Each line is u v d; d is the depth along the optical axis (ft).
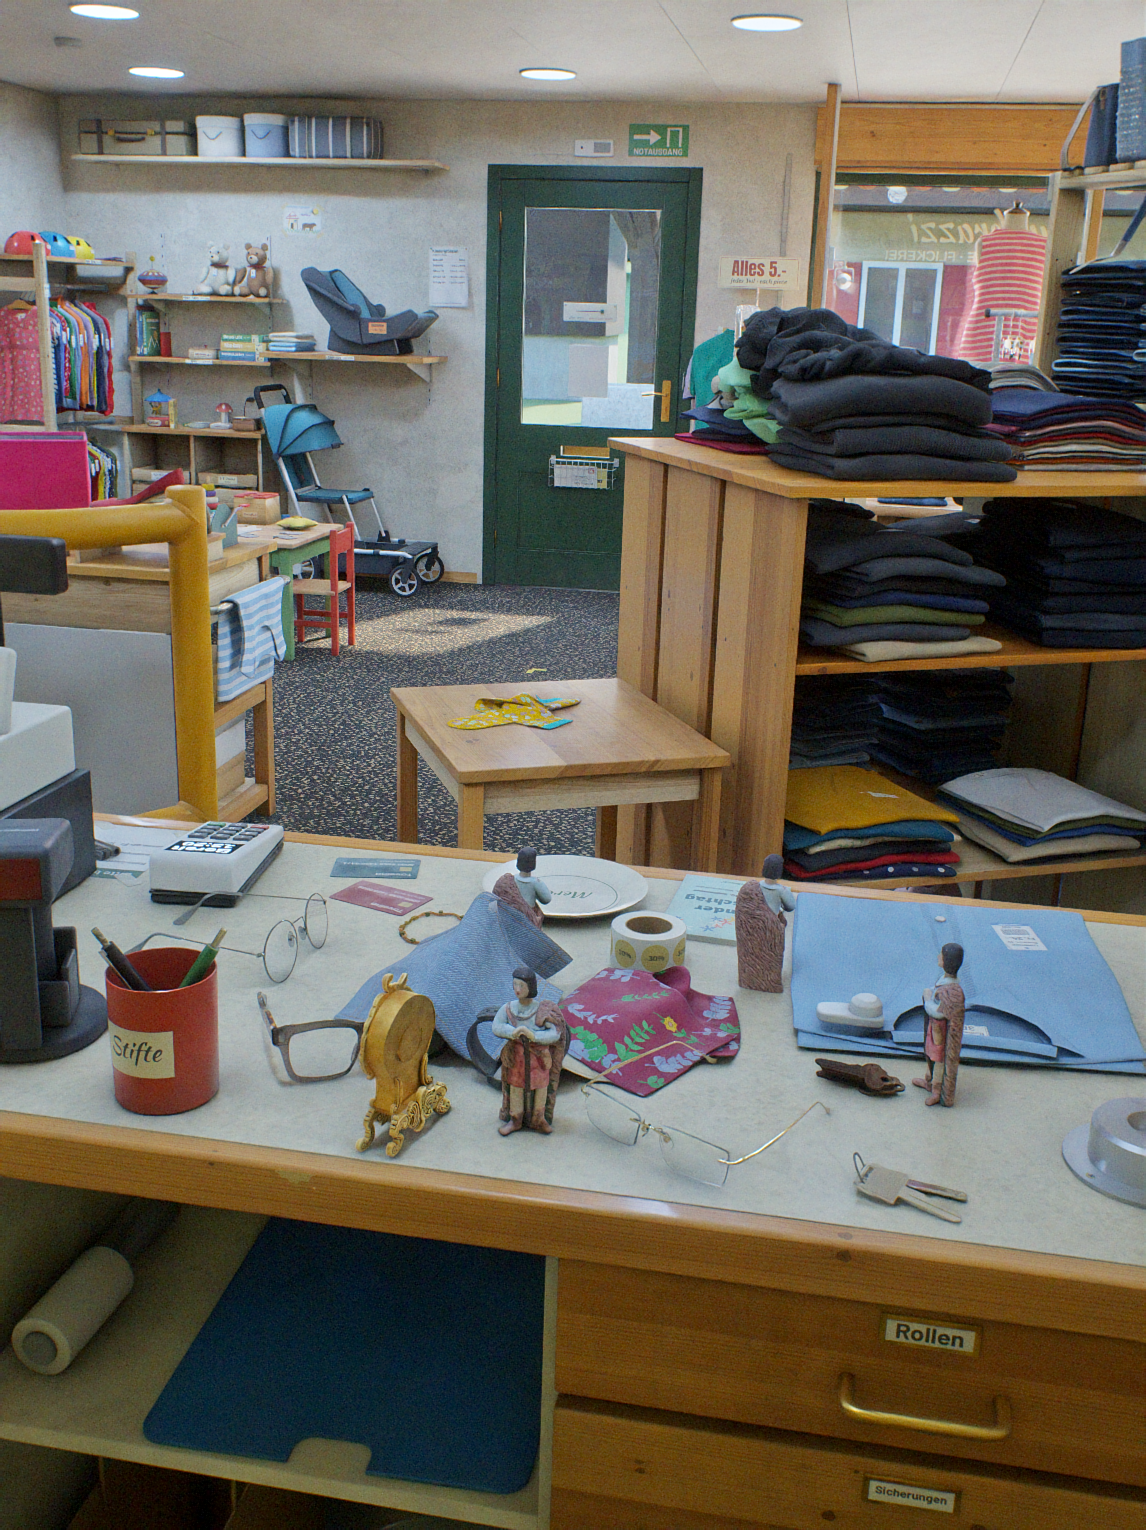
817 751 9.768
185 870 4.584
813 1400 3.206
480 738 8.467
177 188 26.264
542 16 17.659
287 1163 3.254
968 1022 3.949
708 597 8.874
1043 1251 3.039
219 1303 4.221
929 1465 3.211
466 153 25.176
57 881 3.535
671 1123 3.473
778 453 8.699
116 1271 4.142
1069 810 8.791
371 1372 3.968
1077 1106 3.610
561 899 4.728
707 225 24.765
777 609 7.997
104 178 26.461
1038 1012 4.030
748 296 24.951
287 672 20.193
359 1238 4.536
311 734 17.325
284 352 25.179
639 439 10.039
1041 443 8.741
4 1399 3.846
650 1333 3.238
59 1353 3.908
